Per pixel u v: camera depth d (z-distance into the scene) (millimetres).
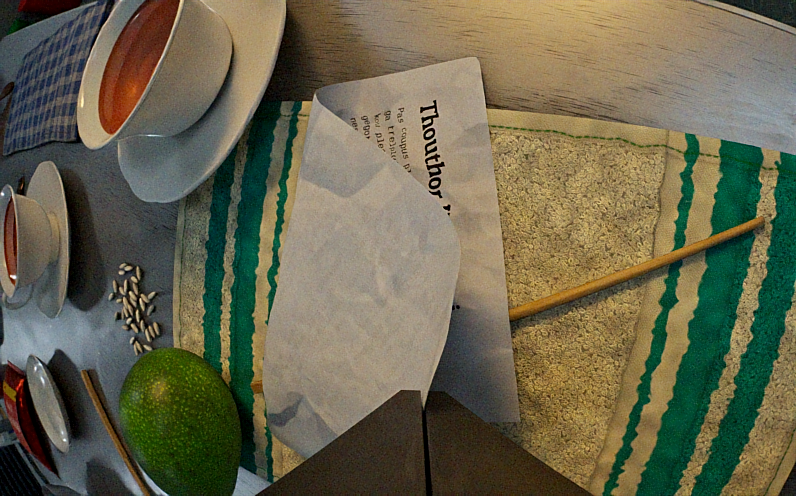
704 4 151
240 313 225
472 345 175
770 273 144
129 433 168
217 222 228
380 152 153
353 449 76
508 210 176
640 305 161
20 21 1363
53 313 299
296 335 176
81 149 298
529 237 174
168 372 184
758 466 143
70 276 310
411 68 193
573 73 170
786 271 141
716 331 151
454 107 181
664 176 157
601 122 164
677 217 156
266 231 216
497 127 177
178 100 185
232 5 216
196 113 203
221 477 189
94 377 304
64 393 340
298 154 208
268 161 215
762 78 144
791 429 139
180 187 206
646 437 160
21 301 302
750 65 146
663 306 158
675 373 157
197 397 185
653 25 158
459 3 185
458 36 185
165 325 255
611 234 164
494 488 63
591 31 167
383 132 191
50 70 333
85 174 294
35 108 342
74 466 362
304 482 60
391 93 189
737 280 148
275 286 215
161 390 176
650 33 159
